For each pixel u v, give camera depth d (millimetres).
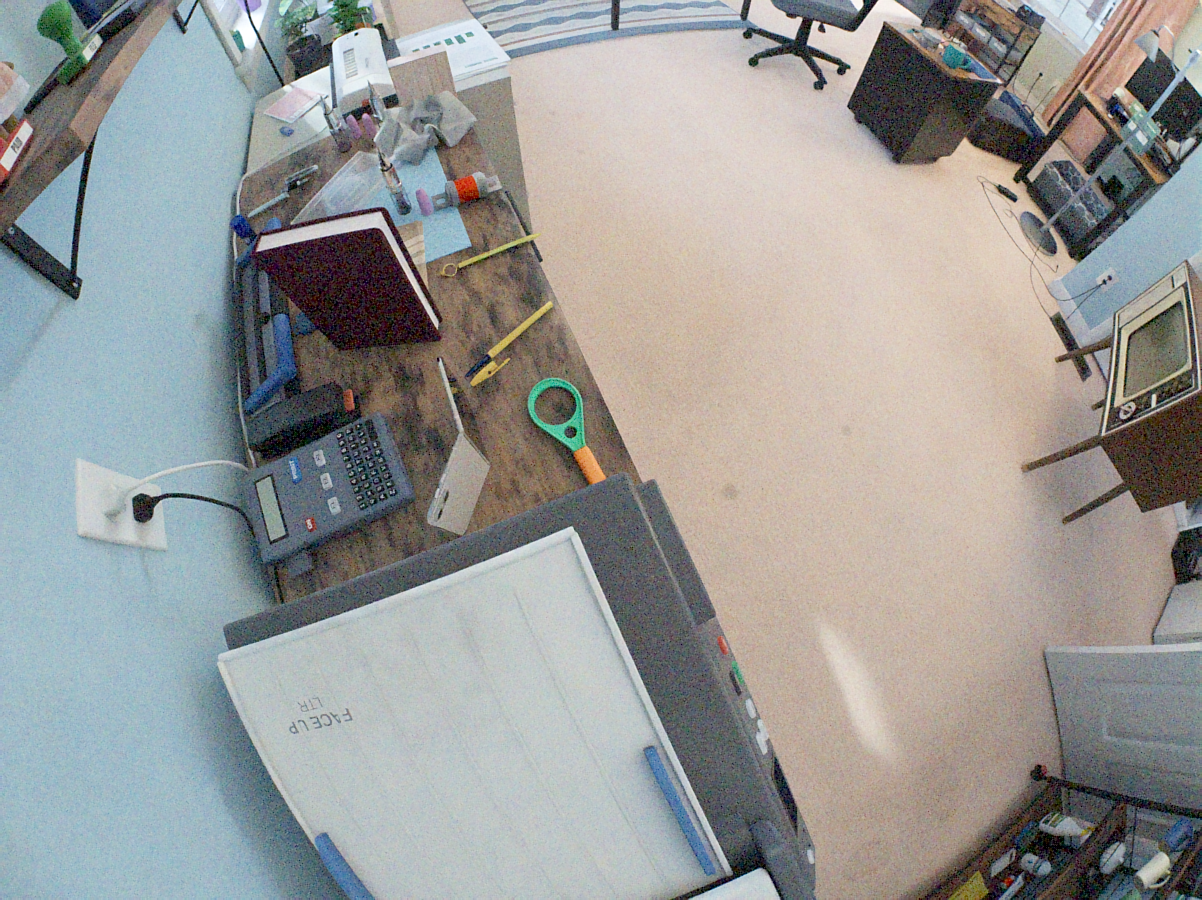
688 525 1237
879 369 1378
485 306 589
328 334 527
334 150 701
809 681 1102
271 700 228
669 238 1518
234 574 440
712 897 200
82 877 77
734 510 1248
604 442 535
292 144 745
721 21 2067
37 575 175
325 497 476
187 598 346
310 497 474
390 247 397
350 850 212
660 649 295
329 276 421
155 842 157
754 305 1441
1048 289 1530
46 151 104
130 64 149
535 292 595
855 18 1405
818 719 1066
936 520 1228
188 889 151
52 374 237
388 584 306
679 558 317
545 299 591
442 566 311
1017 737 980
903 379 1369
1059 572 1151
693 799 231
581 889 218
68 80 133
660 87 1806
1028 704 1014
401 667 240
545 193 1582
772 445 1302
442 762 231
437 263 611
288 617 296
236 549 463
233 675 228
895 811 950
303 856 292
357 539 500
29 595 161
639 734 241
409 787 226
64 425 244
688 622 300
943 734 1019
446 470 402
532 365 563
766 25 2091
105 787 147
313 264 399
